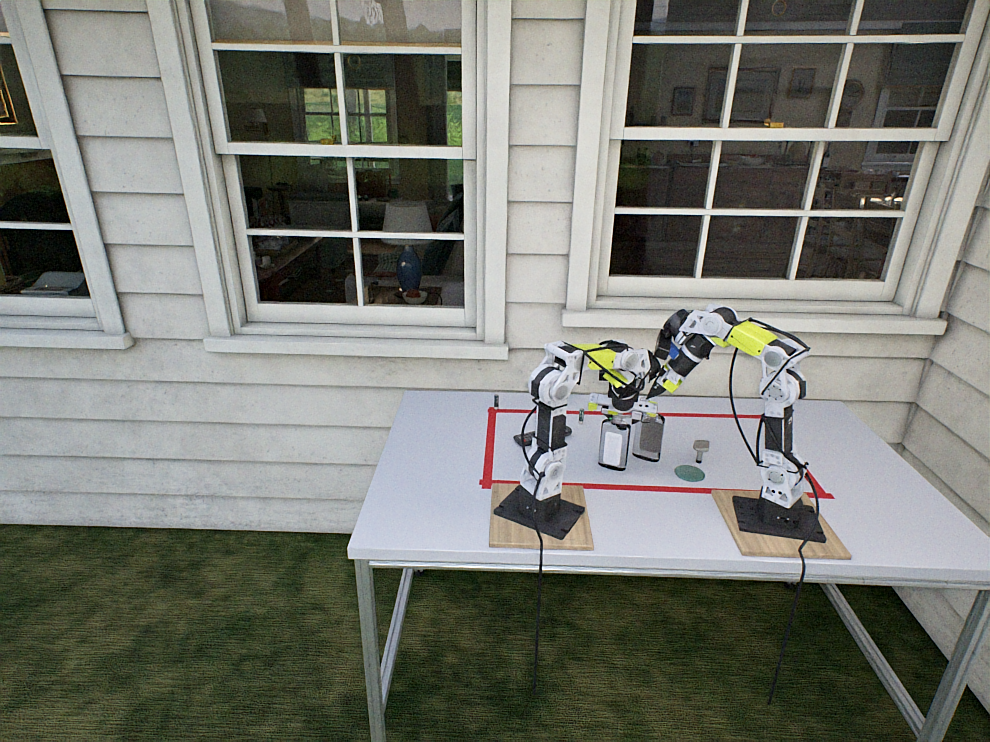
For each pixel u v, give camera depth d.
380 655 2.033
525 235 2.059
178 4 1.834
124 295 2.213
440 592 2.288
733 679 1.970
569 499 1.513
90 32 1.876
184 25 1.855
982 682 1.917
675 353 1.485
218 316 2.197
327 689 1.918
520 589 2.307
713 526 1.449
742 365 2.223
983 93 1.836
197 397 2.362
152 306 2.222
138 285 2.182
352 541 1.385
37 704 1.874
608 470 1.658
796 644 2.099
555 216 2.037
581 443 1.784
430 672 1.976
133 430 2.435
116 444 2.456
